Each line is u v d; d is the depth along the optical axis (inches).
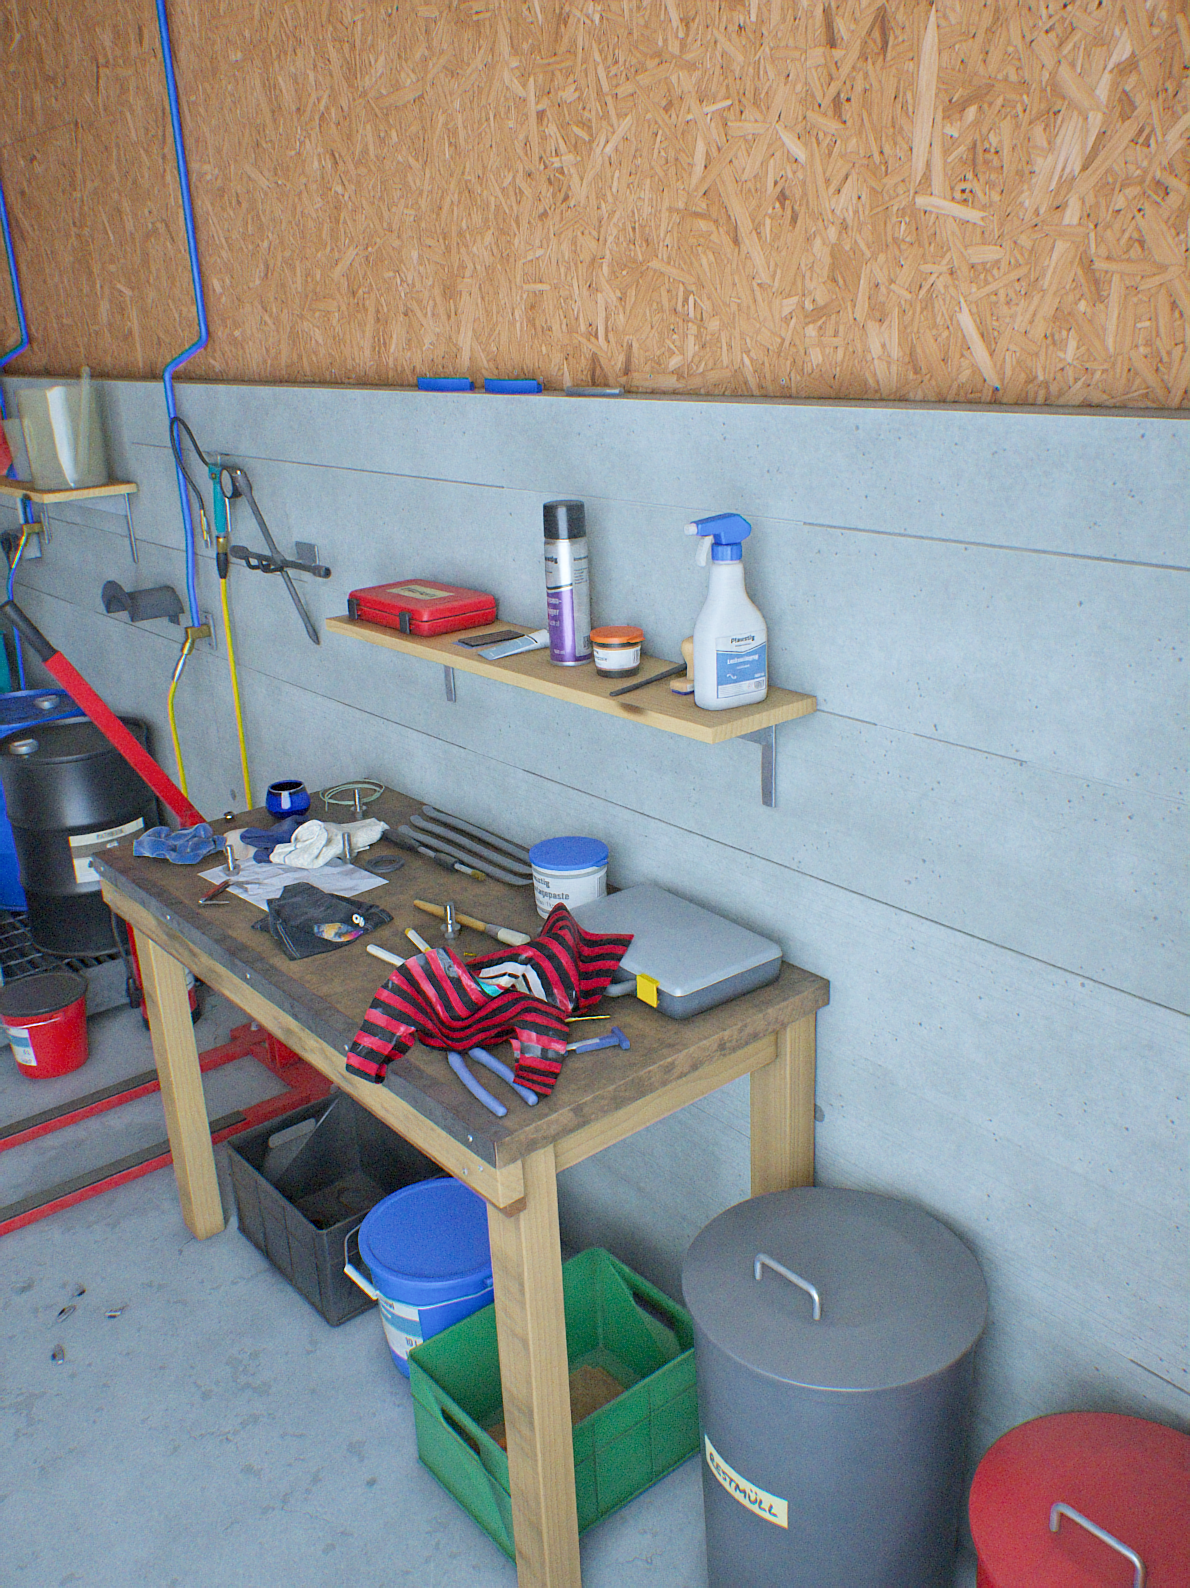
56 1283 108.12
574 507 79.43
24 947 153.40
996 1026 70.08
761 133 72.44
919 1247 71.80
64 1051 137.02
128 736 117.85
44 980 140.19
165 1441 92.40
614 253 83.22
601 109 81.07
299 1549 83.85
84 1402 96.08
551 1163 68.79
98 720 115.86
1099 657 60.37
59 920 148.25
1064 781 63.38
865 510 68.39
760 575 75.03
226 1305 104.80
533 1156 67.86
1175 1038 62.18
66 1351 100.92
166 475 133.19
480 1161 66.79
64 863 145.80
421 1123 70.83
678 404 76.69
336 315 109.40
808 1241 72.40
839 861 75.83
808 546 71.83
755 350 76.47
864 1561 68.18
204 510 127.15
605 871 87.87
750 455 73.44
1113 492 57.98
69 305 151.56
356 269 105.51
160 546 138.66
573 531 79.78
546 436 86.44
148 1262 110.00
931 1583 70.97
